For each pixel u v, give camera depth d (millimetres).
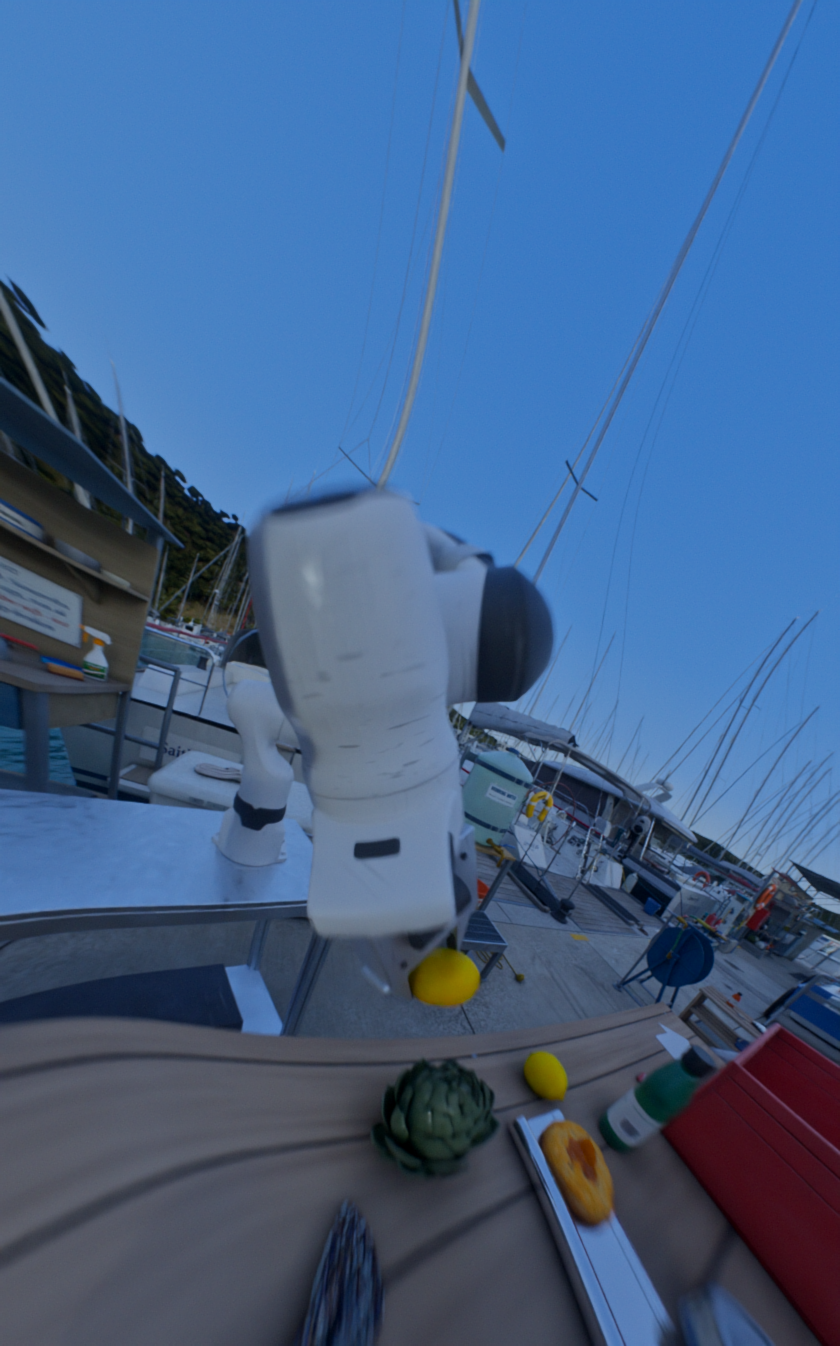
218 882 589
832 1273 294
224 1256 186
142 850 548
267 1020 971
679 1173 355
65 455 927
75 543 1117
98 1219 183
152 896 470
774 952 7637
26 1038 232
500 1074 417
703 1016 1934
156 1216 188
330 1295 179
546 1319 220
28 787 999
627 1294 250
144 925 460
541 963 2363
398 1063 379
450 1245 225
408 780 147
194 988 847
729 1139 341
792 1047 516
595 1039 558
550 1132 331
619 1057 526
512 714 8461
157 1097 231
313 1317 175
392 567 102
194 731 2543
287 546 92
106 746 2364
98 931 1033
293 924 1671
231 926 1445
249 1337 174
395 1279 202
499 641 182
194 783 1298
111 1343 165
